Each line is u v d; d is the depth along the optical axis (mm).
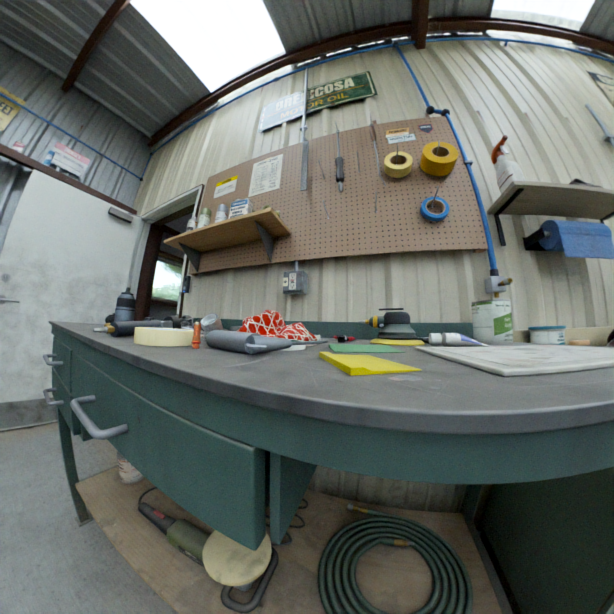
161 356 169
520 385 88
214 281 1111
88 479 445
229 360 184
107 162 1449
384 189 745
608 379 57
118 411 187
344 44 945
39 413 783
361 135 820
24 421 674
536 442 58
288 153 971
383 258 777
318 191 860
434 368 162
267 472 152
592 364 83
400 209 710
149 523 376
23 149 660
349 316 792
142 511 390
